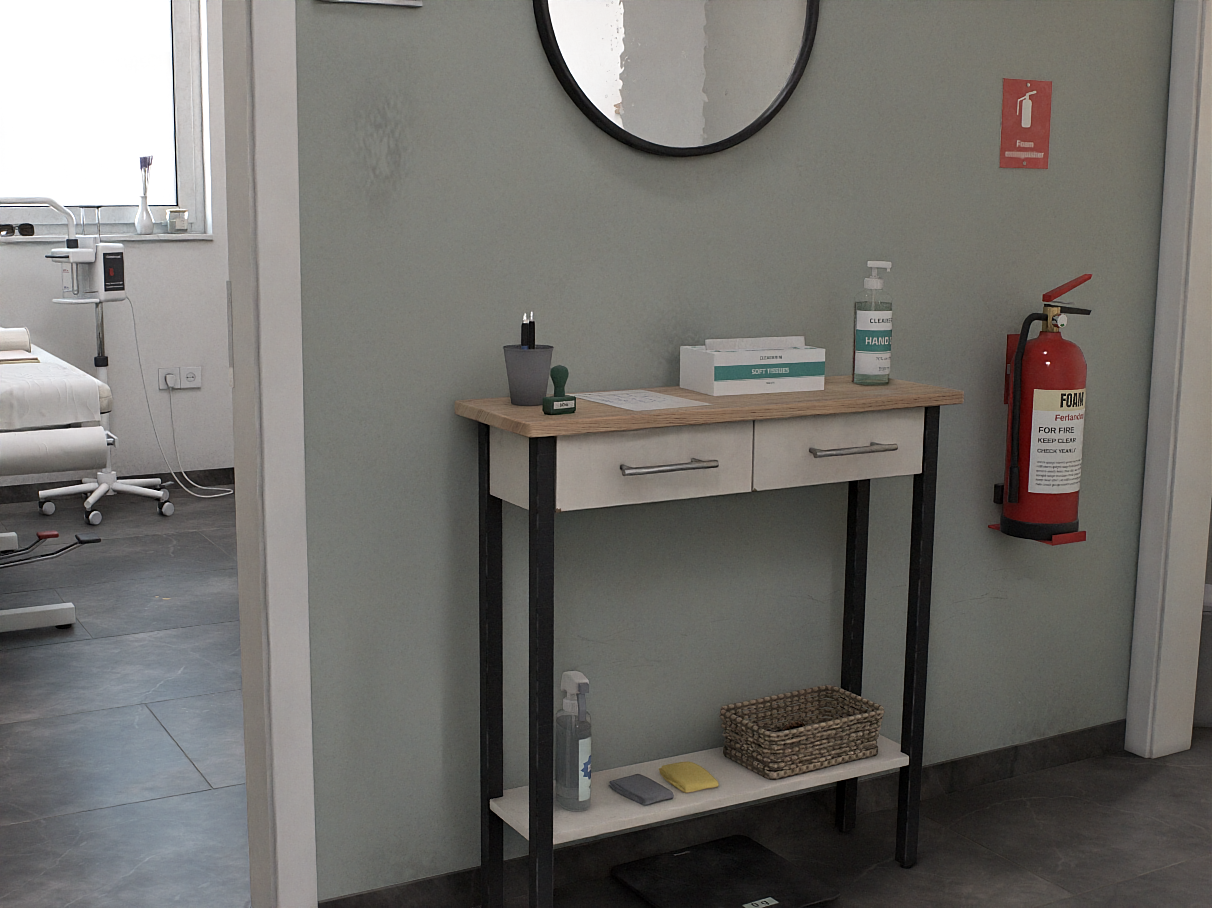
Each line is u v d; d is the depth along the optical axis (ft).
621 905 8.735
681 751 9.275
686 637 9.161
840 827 9.733
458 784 8.555
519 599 8.563
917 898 8.843
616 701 8.987
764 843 9.585
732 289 8.936
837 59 9.048
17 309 19.139
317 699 8.060
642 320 8.671
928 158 9.498
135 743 11.159
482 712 8.353
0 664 12.933
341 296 7.782
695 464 7.839
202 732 11.408
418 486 8.155
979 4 9.511
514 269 8.232
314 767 8.111
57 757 10.856
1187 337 10.528
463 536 8.332
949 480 9.996
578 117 8.277
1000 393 10.099
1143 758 11.052
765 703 9.203
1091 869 9.225
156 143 19.982
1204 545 10.957
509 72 8.040
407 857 8.468
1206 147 10.335
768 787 8.602
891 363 9.605
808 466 8.375
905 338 9.629
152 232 19.843
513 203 8.169
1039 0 9.747
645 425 7.698
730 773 8.800
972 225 9.757
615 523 8.793
